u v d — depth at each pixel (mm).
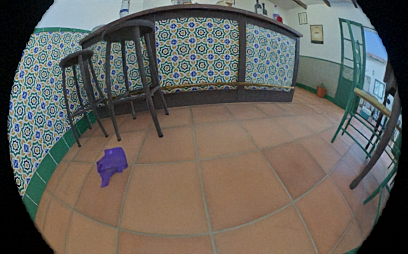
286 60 881
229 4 609
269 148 508
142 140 589
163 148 535
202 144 559
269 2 1586
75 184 255
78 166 352
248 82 929
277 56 855
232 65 879
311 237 115
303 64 2215
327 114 896
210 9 555
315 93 2085
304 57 2073
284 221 208
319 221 147
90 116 770
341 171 265
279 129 649
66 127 440
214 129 672
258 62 883
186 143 568
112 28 257
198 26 658
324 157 384
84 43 423
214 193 337
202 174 407
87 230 117
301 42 1928
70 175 281
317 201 216
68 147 443
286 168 389
